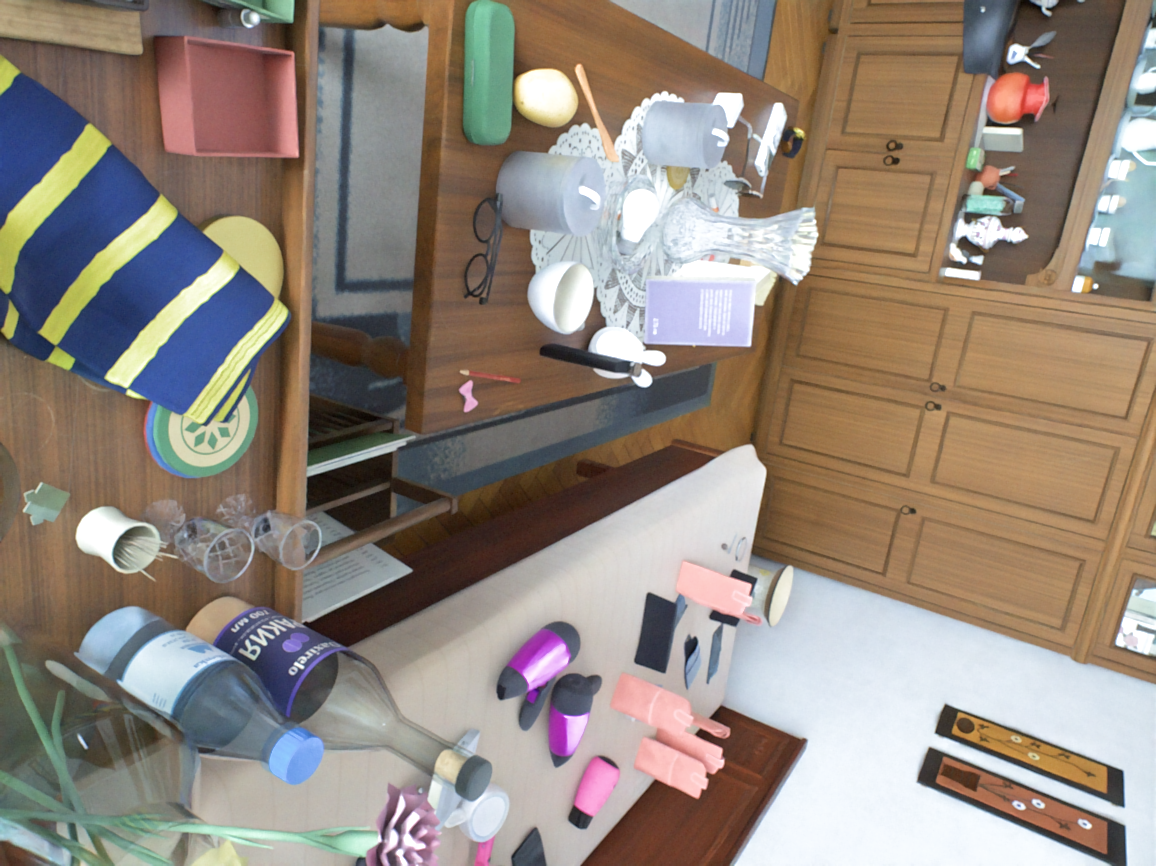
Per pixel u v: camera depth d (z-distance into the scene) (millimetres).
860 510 3592
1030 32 3350
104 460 613
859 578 3646
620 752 1923
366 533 1174
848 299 3468
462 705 1285
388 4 1125
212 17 602
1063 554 3205
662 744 2003
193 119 571
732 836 2084
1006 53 3279
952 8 3113
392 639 1242
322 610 1185
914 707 2849
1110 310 2995
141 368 607
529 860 1591
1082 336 3054
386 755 1148
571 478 2481
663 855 1996
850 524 3626
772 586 2716
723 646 2432
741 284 1487
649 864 1963
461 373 1136
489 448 2071
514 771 1491
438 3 969
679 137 1353
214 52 607
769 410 3731
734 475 2238
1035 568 3268
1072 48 3287
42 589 597
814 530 3716
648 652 1823
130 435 625
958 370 3286
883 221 3364
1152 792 2547
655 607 1805
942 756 2558
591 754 1777
